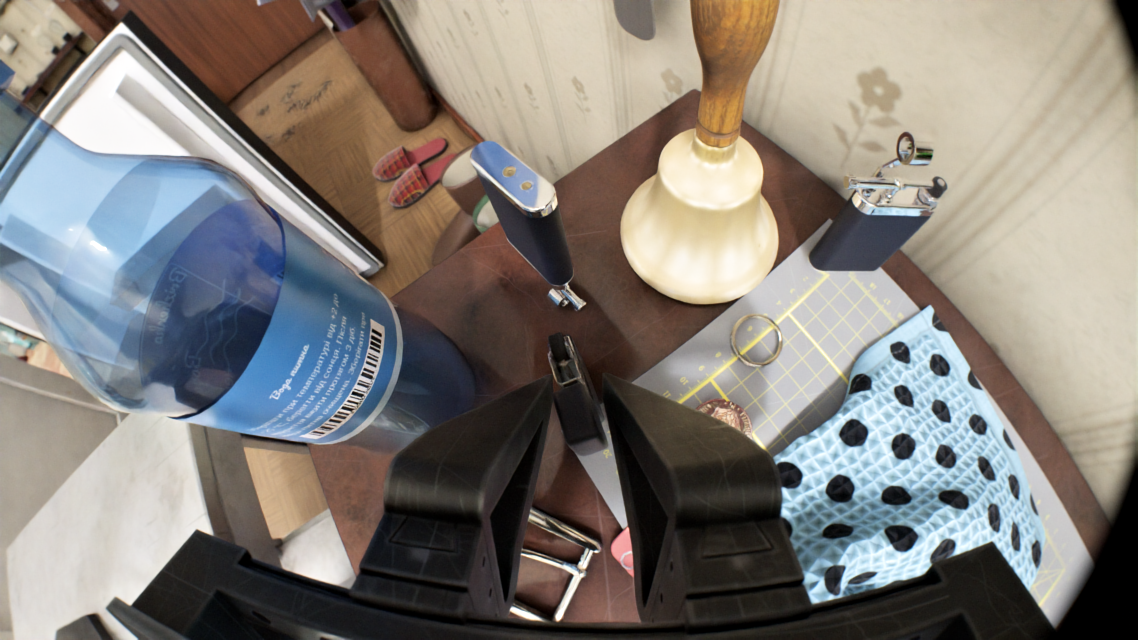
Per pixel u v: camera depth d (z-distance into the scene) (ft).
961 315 0.405
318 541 2.114
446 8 1.999
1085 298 0.203
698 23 0.314
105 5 4.339
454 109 3.985
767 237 0.547
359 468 0.639
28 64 3.746
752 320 0.536
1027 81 0.204
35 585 0.693
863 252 0.443
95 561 0.667
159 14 4.967
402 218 3.751
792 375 0.481
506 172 0.433
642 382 0.555
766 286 0.549
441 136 4.108
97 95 1.457
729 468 0.187
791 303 0.524
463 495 0.210
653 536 0.263
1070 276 0.221
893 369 0.406
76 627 0.555
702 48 0.334
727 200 0.456
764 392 0.486
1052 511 0.210
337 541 2.084
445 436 0.270
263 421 0.291
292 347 0.280
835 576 0.263
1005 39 0.207
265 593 0.167
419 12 2.556
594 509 0.502
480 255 0.757
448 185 2.930
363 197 4.075
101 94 1.466
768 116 0.661
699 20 0.310
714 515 0.176
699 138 0.445
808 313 0.508
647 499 0.293
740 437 0.216
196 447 0.742
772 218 0.568
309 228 2.775
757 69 0.614
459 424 0.294
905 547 0.252
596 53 1.086
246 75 6.567
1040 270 0.265
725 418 0.484
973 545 0.219
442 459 0.233
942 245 0.423
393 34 3.404
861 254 0.448
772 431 0.459
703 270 0.549
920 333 0.416
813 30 0.457
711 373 0.526
